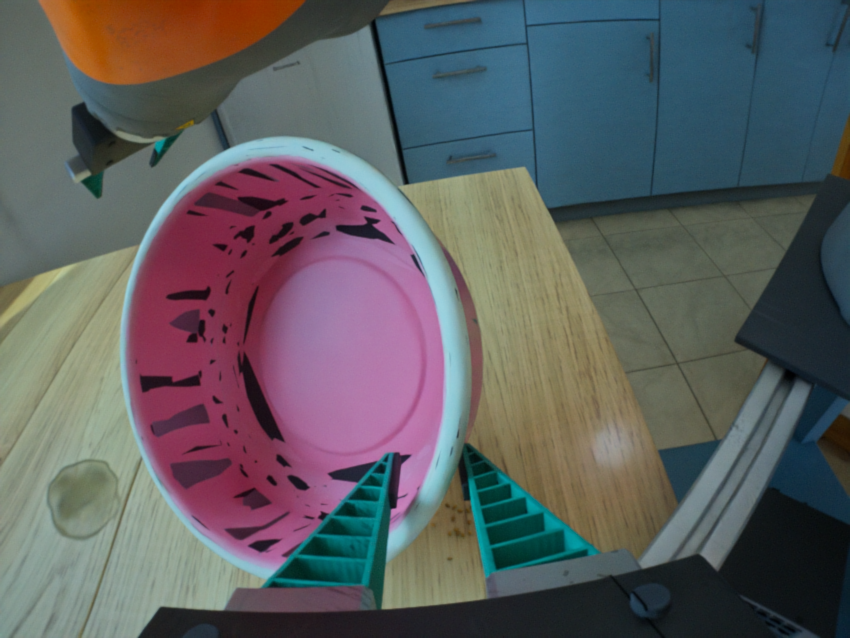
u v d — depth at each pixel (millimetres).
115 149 262
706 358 1198
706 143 1541
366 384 205
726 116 1468
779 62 1320
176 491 179
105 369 356
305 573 97
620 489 219
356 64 1314
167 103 190
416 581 201
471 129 1501
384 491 130
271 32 154
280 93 1351
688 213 1746
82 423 310
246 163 162
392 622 61
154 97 181
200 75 168
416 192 499
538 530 107
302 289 217
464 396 130
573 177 1630
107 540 231
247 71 181
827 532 371
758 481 176
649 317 1352
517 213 433
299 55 1279
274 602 77
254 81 1316
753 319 239
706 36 1281
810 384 205
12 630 192
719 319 1295
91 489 260
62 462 281
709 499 176
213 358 230
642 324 1336
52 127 704
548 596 63
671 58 1339
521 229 411
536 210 432
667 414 1091
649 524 202
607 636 52
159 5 119
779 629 343
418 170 1589
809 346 216
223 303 230
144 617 194
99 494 257
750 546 385
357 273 207
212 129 1403
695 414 1074
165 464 184
